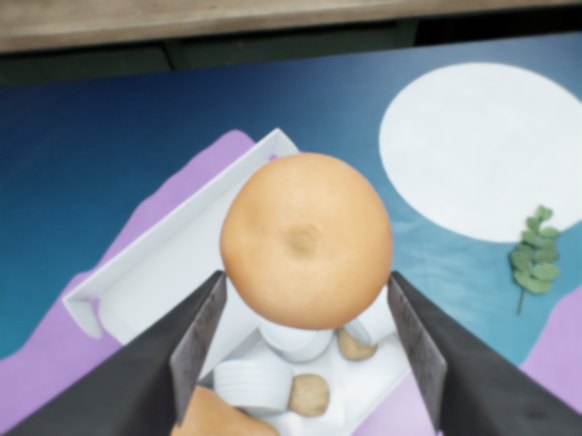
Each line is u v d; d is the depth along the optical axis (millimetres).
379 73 674
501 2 732
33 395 510
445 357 99
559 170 567
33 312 557
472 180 574
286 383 425
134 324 384
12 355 535
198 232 390
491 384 85
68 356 526
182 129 666
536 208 547
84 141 677
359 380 477
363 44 854
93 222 608
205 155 639
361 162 605
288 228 131
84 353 526
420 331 114
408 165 595
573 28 1155
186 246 388
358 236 131
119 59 891
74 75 934
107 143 670
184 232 383
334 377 482
